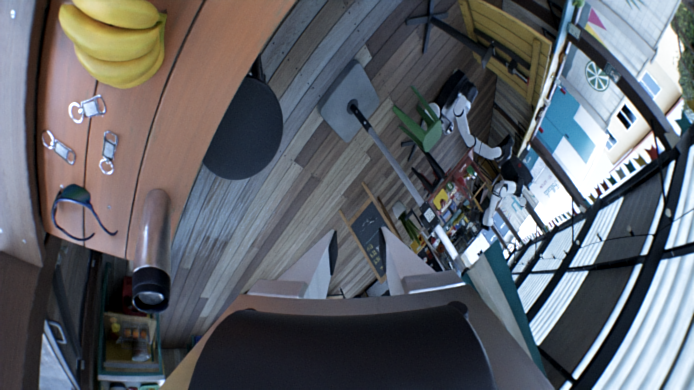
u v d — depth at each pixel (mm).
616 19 1889
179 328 2185
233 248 1950
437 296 51
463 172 2002
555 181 4721
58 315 259
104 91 176
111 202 266
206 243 1692
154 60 194
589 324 1088
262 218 1950
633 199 1084
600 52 904
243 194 1649
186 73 267
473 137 2050
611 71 857
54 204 137
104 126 199
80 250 556
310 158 1851
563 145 4045
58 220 168
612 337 608
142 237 263
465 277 846
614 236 1287
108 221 276
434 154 3176
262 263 2391
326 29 1226
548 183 5181
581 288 1562
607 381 534
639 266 684
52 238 180
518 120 2899
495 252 844
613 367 554
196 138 343
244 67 327
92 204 231
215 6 238
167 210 340
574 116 3858
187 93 286
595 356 677
